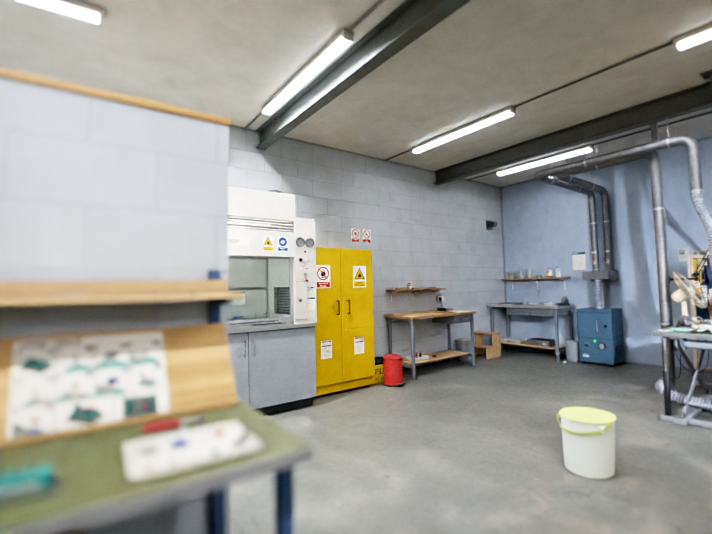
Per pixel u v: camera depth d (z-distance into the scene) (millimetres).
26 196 1223
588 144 5377
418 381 5131
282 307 4275
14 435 1031
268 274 4596
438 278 6474
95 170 1344
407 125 4657
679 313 5347
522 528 1958
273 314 4462
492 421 3549
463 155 5783
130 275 1390
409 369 5885
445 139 4925
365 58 3030
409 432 3341
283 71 3421
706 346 3181
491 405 4023
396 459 2819
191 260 1520
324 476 2583
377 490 2387
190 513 1454
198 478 834
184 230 1512
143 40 2915
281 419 3744
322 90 3552
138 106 1438
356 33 2921
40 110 1257
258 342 3811
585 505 2137
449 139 4927
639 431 3168
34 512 695
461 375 5405
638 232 5782
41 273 1235
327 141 5119
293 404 4055
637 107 4194
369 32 2902
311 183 5124
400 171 6108
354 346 4761
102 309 1332
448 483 2449
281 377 3931
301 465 2753
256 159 4684
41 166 1251
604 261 6163
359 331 4821
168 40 2929
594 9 2669
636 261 5797
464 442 3092
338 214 5351
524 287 7278
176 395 1306
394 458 2836
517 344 6797
